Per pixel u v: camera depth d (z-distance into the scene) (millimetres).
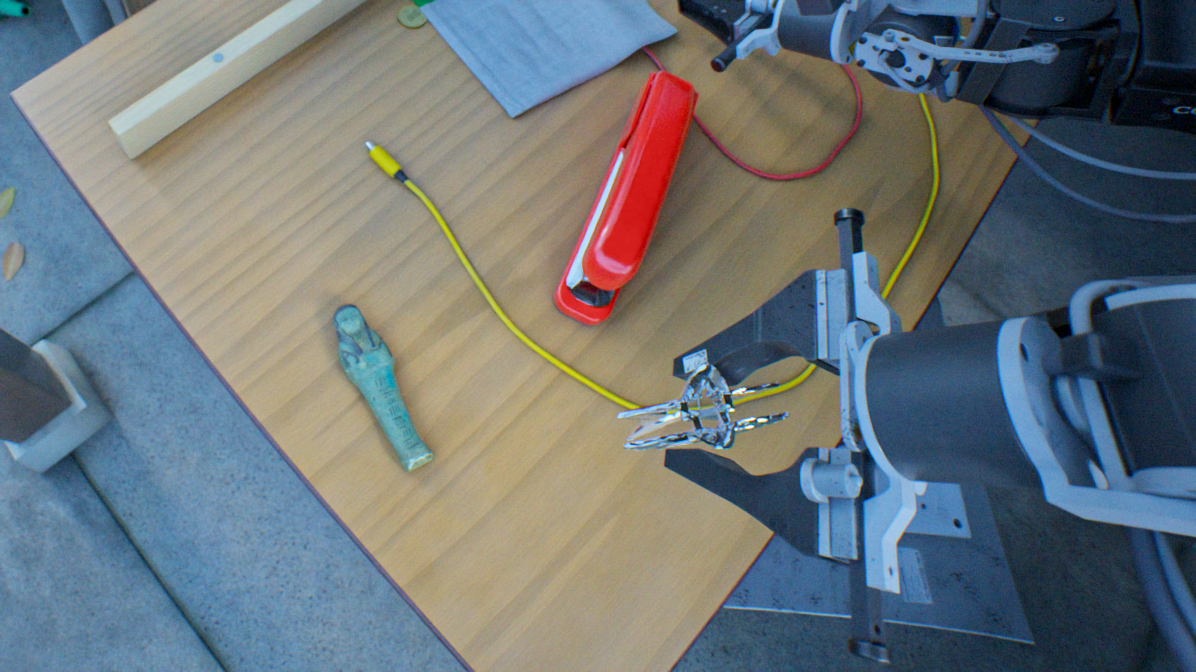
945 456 218
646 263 537
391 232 550
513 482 458
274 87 616
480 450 469
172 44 639
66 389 1060
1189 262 1275
